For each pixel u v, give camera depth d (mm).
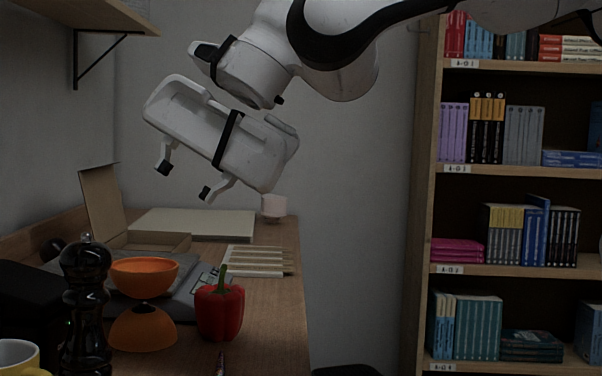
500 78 2289
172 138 786
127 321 951
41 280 870
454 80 2290
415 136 2269
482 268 2065
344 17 653
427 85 2104
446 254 2085
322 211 2370
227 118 770
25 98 1535
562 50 2007
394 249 2388
